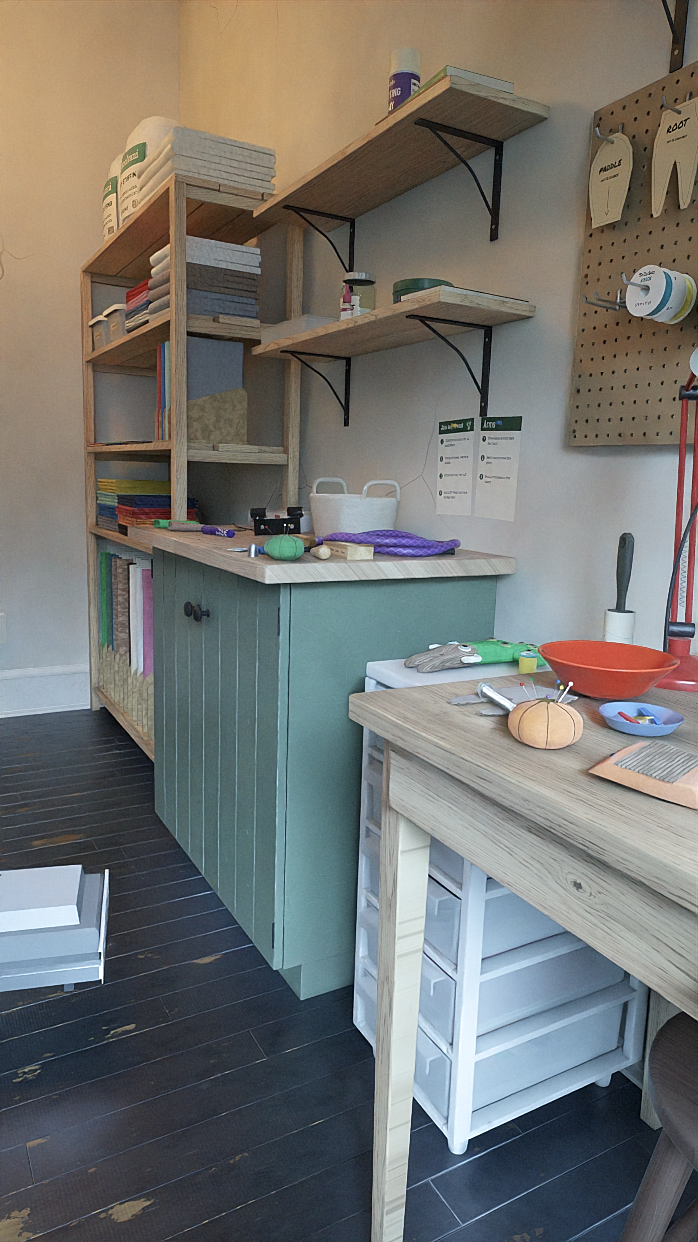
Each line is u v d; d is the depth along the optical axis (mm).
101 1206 1114
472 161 1657
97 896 1540
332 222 2107
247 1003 1546
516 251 1558
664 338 1245
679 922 566
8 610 3201
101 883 1596
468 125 1503
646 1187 766
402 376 1925
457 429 1748
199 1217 1103
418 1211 1122
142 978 1612
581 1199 1150
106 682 3280
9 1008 1511
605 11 1341
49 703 3320
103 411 3252
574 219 1424
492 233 1608
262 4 2484
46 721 3199
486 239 1632
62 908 1439
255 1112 1285
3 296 3013
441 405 1796
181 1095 1315
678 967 569
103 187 3118
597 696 924
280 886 1490
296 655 1425
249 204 2184
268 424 2619
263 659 1473
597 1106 1321
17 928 1421
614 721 811
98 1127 1246
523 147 1526
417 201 1833
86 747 2919
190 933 1773
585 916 645
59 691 3332
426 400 1844
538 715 748
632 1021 1333
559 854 667
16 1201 1118
